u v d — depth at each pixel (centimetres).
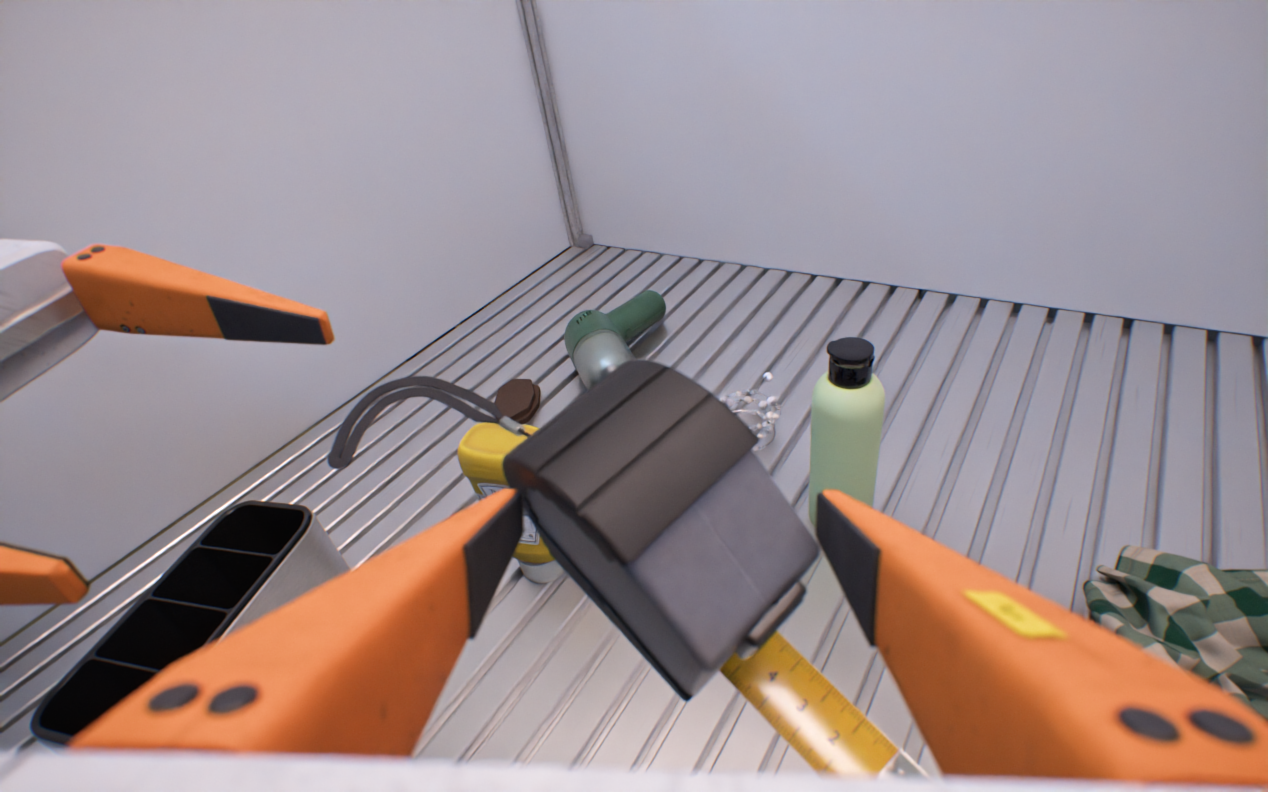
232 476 72.0
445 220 87.2
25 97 51.1
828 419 46.0
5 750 49.5
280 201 69.0
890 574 10.4
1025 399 64.3
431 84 80.4
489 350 86.2
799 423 65.1
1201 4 53.6
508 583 55.0
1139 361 64.3
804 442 62.6
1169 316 67.8
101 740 5.7
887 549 10.7
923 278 80.3
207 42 60.1
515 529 14.8
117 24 54.6
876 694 42.6
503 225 96.1
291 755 6.2
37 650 57.0
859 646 45.4
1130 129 60.8
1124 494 52.0
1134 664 6.6
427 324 89.0
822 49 71.7
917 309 77.9
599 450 13.6
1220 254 62.4
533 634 50.3
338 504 66.2
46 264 23.2
